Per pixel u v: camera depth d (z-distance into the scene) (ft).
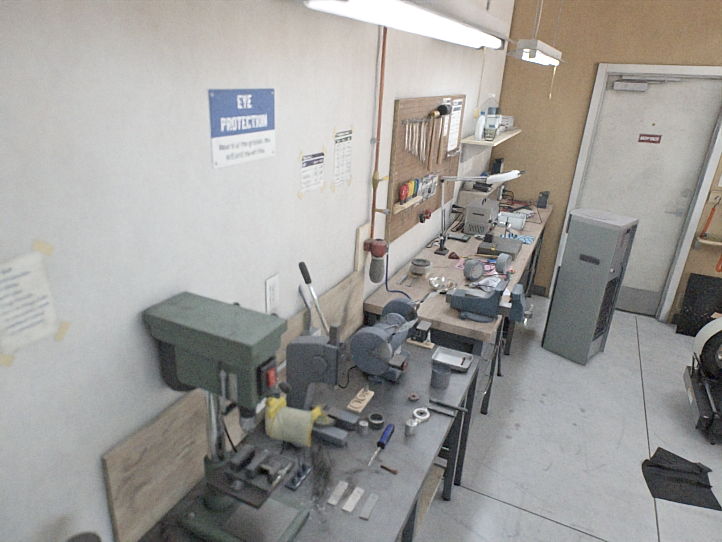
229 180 4.435
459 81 10.435
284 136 5.068
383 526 4.467
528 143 14.651
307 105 5.339
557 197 14.783
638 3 12.559
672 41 12.512
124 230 3.527
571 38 13.382
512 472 8.774
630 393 11.188
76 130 3.061
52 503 3.466
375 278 7.427
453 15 3.512
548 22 13.490
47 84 2.854
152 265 3.826
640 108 13.367
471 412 7.843
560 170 14.516
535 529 7.704
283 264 5.558
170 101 3.664
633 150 13.737
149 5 3.348
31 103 2.797
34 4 2.713
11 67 2.672
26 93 2.763
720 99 12.610
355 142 6.574
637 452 9.424
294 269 5.803
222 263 4.584
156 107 3.562
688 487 8.680
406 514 4.599
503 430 9.795
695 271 13.886
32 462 3.261
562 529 7.733
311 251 6.088
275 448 5.301
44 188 2.956
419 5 2.648
